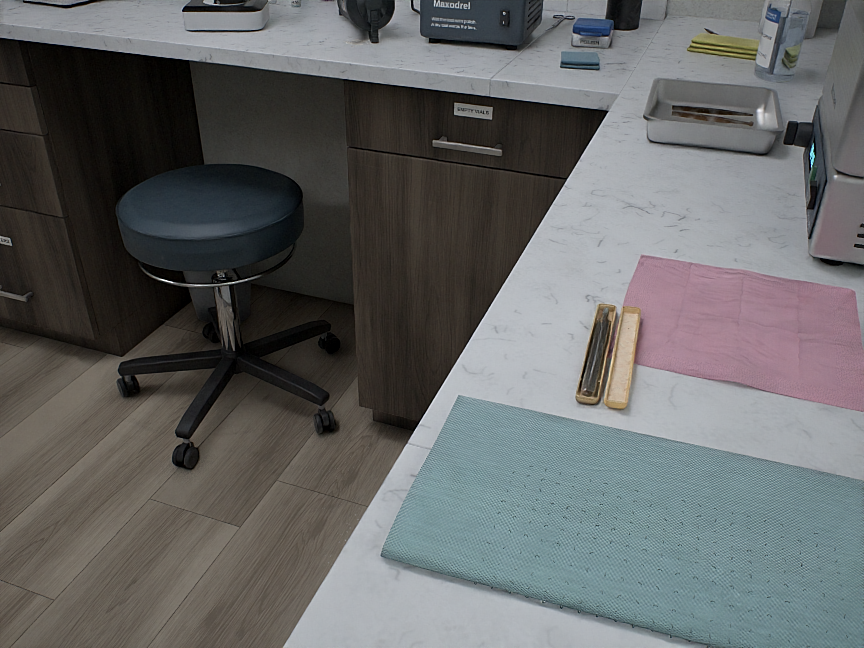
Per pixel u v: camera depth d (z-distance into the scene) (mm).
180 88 2196
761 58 1274
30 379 2097
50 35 1586
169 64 2133
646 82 1273
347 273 2388
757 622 406
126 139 2035
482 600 425
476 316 1613
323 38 1539
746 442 537
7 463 1826
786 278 729
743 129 980
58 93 1798
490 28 1456
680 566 434
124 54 1969
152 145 2133
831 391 585
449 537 449
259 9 1564
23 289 2073
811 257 767
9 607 1495
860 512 468
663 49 1458
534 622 414
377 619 414
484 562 437
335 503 1733
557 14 1757
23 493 1746
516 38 1452
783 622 406
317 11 1751
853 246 724
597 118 1327
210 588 1538
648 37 1582
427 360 1715
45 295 2054
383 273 1641
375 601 424
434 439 535
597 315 668
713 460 505
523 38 1458
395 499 487
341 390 2074
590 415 559
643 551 443
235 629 1461
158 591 1531
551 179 1409
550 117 1354
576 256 762
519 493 479
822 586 423
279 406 2015
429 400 1771
